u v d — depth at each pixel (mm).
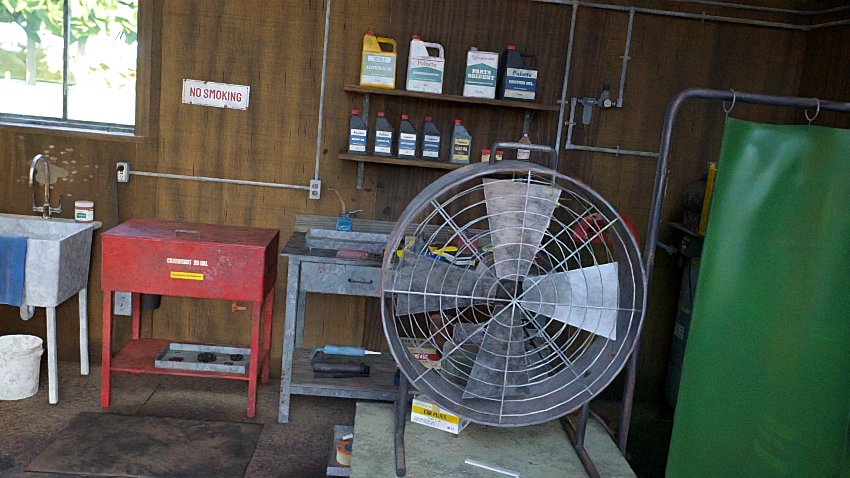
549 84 4303
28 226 4161
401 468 1654
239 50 4180
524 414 1746
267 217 4356
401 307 1785
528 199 1726
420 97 4278
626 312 1811
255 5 4142
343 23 4183
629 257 1768
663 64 4316
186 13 4130
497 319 1771
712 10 4276
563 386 1739
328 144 4299
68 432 3605
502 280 1774
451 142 4186
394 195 4371
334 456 2347
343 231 4239
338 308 4476
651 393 4678
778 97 1892
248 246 3805
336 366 4074
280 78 4219
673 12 4224
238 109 4237
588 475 1752
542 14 4231
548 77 4296
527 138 4183
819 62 4203
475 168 1766
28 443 3483
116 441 3563
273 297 4389
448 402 1774
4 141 4202
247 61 4193
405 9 4187
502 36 4241
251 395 3964
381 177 4349
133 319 4336
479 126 4325
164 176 4265
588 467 1753
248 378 3950
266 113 4250
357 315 4489
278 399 4239
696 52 4314
